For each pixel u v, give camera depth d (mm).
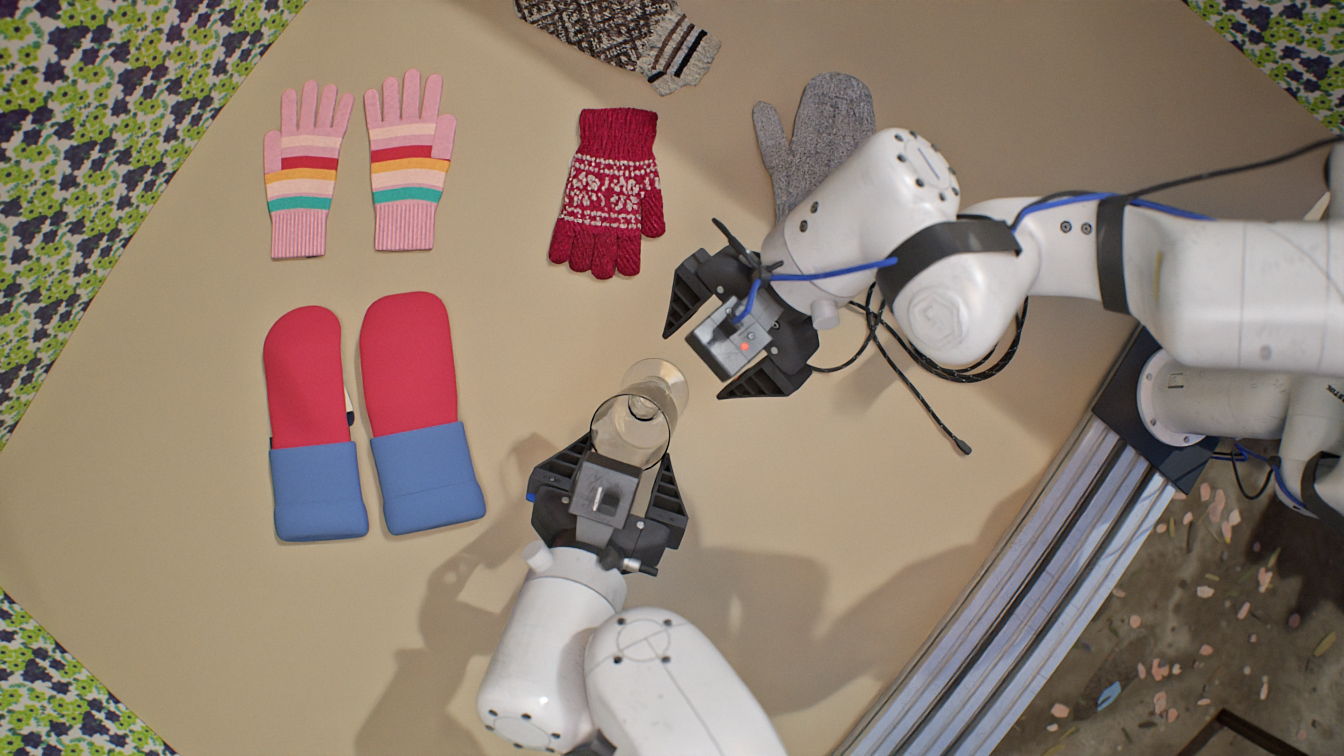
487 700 472
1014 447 909
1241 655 1767
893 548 904
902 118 922
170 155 887
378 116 914
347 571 901
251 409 907
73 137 724
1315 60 856
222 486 904
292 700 895
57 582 898
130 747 841
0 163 660
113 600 897
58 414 906
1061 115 924
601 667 434
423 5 926
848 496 906
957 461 908
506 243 915
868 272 510
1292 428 605
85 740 800
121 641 896
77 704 836
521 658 485
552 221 916
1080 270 497
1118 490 869
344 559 901
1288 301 337
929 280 457
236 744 892
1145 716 1762
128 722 873
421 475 874
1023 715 1762
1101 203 462
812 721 897
